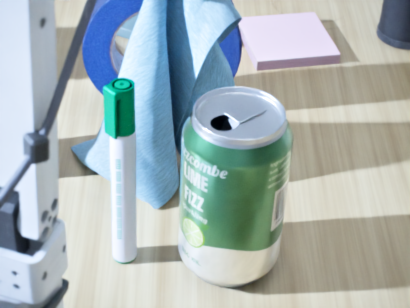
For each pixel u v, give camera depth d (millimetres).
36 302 454
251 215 558
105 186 680
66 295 594
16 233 438
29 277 443
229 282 591
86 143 715
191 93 652
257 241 574
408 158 722
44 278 451
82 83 785
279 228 587
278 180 553
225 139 531
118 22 696
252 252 578
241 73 808
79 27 407
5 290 456
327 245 641
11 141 408
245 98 567
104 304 589
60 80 403
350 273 620
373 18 894
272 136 537
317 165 711
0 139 409
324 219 662
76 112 752
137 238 638
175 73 662
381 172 707
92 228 644
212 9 607
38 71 390
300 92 788
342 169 708
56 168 433
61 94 403
